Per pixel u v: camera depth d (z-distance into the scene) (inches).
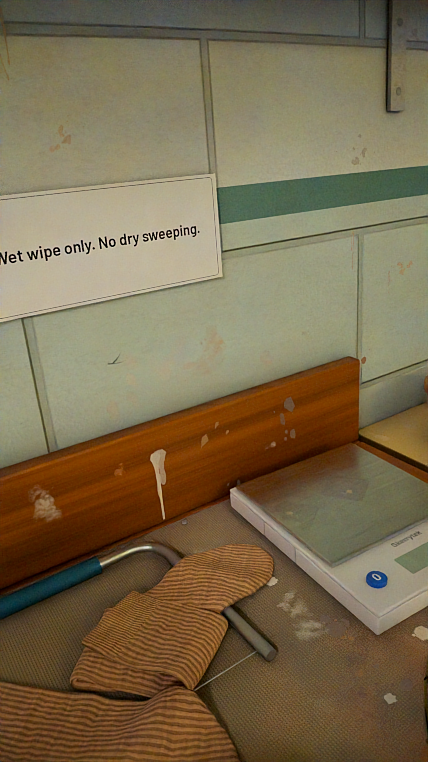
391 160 26.71
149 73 19.57
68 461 20.92
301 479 24.06
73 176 19.15
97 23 18.22
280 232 24.37
